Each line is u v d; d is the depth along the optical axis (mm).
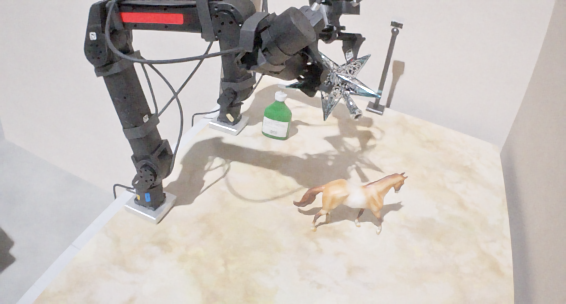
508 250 907
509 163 1276
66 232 1821
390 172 1115
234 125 1169
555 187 842
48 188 2041
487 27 1222
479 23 1226
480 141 1339
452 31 1279
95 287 688
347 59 890
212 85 1521
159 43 1506
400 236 916
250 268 792
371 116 1360
